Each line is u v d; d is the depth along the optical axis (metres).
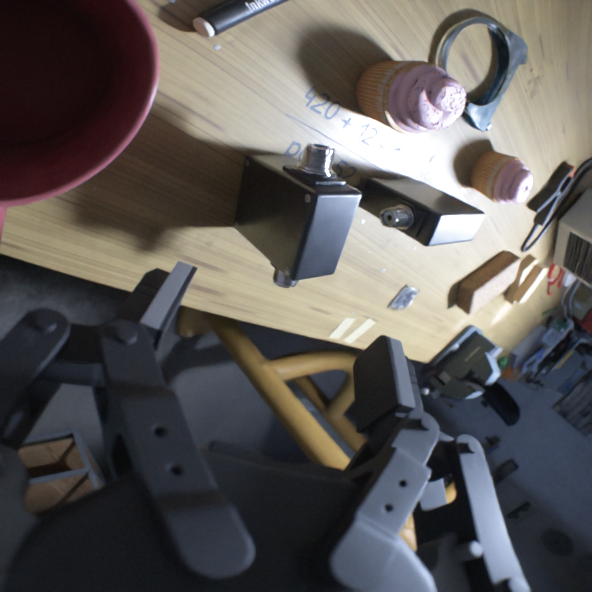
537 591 2.345
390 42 0.214
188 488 0.058
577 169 0.502
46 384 0.083
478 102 0.291
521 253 0.572
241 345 1.174
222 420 1.949
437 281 0.467
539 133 0.378
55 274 0.963
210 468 0.069
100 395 0.089
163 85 0.173
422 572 0.062
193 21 0.148
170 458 0.062
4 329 0.964
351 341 0.451
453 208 0.259
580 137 0.446
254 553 0.055
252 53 0.182
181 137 0.199
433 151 0.308
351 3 0.181
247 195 0.233
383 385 0.122
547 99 0.343
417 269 0.421
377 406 0.118
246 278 0.298
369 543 0.058
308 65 0.203
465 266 0.483
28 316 0.076
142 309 0.102
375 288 0.402
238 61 0.182
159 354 1.385
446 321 0.573
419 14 0.205
